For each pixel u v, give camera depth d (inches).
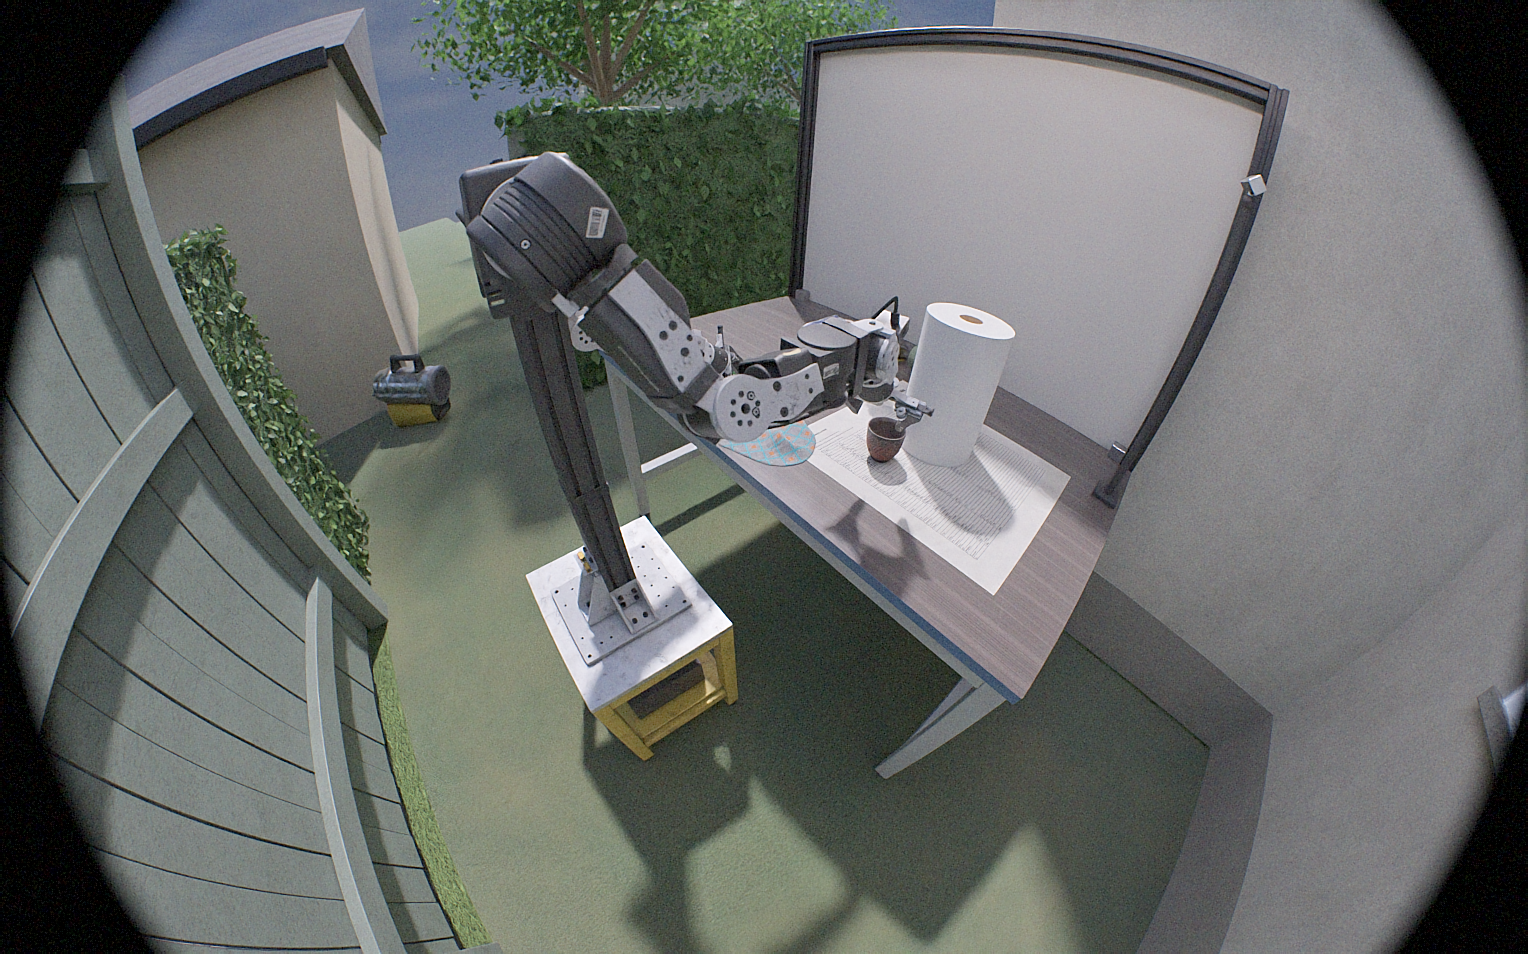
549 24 74.99
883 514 27.55
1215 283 16.79
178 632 10.49
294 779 15.67
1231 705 31.20
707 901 27.83
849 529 26.46
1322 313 15.26
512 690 41.62
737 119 73.10
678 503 66.43
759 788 36.87
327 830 15.42
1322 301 14.89
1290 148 11.34
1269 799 18.65
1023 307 36.69
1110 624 44.49
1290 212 14.12
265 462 26.11
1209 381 26.53
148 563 9.17
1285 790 17.33
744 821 34.20
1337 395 16.23
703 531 62.46
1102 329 31.27
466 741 35.86
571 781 35.16
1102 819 31.12
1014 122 27.13
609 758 37.71
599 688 26.61
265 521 26.80
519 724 38.76
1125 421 32.98
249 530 23.30
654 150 67.48
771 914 27.22
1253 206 12.33
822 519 26.99
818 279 56.15
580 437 21.33
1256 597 27.33
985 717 42.45
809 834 33.41
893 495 28.94
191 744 7.85
